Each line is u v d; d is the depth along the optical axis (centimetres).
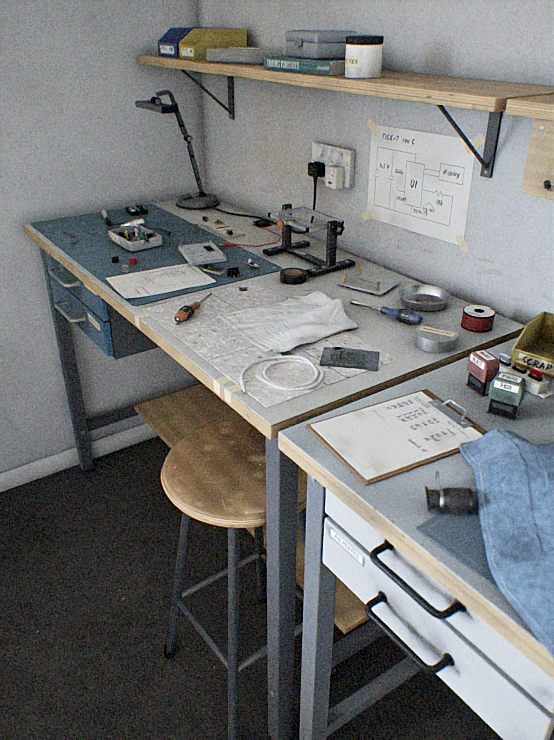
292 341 114.5
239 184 199.6
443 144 131.3
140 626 170.2
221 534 200.0
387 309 128.0
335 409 98.9
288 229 160.7
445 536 74.7
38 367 208.7
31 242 191.3
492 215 126.5
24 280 194.7
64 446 226.3
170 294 138.6
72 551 193.9
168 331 123.1
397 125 140.1
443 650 81.1
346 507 90.5
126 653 163.1
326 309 125.9
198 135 207.6
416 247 145.6
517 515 74.4
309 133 165.2
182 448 134.0
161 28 187.6
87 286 159.8
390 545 83.8
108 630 169.1
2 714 149.0
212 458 131.2
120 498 214.9
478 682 77.1
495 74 117.4
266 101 176.4
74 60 177.9
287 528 110.9
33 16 168.1
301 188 174.4
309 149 167.0
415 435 92.0
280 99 171.1
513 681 72.9
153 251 163.3
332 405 101.4
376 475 84.1
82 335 212.9
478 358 100.3
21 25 167.4
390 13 133.1
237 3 174.7
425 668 79.0
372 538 87.2
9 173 180.1
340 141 156.4
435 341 113.5
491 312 122.5
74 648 164.4
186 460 130.5
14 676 157.5
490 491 77.2
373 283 142.2
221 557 191.6
